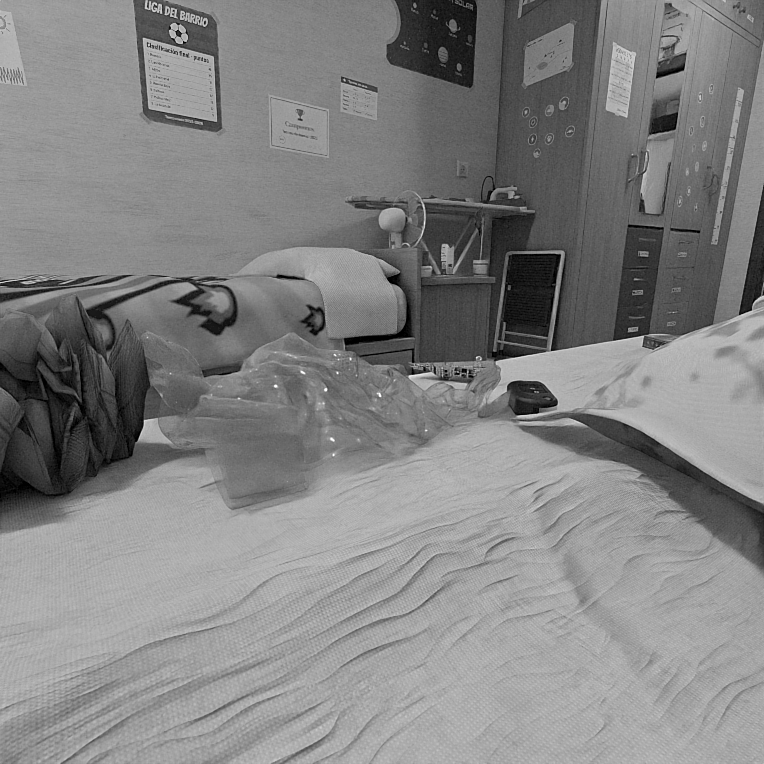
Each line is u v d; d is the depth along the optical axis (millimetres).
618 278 2821
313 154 2214
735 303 3598
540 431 379
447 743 131
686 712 141
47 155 1666
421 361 1702
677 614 180
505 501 219
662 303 3193
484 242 2960
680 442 234
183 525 242
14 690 122
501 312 2924
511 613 175
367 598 162
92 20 1660
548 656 160
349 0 2162
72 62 1652
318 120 2194
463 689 147
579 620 176
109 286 1134
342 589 161
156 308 1139
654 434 245
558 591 188
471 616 170
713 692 147
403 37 2353
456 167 2712
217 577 196
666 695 146
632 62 2472
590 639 168
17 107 1595
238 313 1251
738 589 195
